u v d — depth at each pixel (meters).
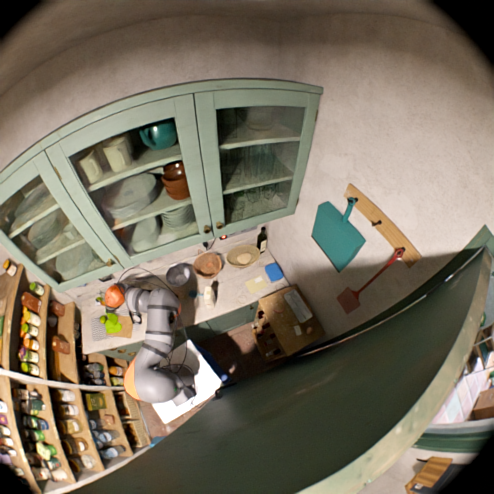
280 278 1.318
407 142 0.307
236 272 1.426
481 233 0.172
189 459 0.139
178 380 0.702
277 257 1.448
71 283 0.692
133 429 1.135
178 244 0.826
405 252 0.420
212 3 0.230
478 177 0.145
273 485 0.062
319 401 0.224
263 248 1.477
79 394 0.734
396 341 0.261
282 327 1.066
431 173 0.276
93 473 0.315
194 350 1.038
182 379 0.812
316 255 0.942
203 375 0.943
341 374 0.306
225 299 1.293
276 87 0.431
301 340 1.009
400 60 0.175
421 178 0.311
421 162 0.293
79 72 0.311
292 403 0.281
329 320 0.972
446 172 0.231
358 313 0.719
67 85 0.321
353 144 0.490
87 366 1.113
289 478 0.066
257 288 1.339
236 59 0.531
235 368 1.730
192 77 0.547
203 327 1.460
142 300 0.886
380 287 0.568
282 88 0.437
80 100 0.404
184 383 0.810
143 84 0.491
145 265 1.313
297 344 0.996
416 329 0.227
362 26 0.178
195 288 1.347
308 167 0.765
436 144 0.227
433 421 0.773
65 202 0.437
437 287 0.326
